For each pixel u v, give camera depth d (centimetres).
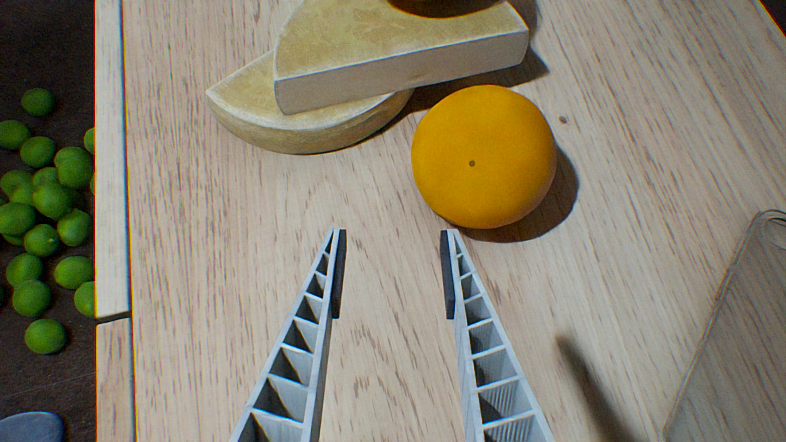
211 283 33.5
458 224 31.5
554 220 34.0
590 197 34.5
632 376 29.9
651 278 32.2
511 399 14.0
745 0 40.5
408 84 35.3
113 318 33.7
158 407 30.6
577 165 35.5
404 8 34.6
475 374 14.6
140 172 37.1
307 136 35.2
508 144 28.7
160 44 41.8
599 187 34.8
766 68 37.9
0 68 151.7
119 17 43.5
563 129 36.7
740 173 34.6
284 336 14.8
